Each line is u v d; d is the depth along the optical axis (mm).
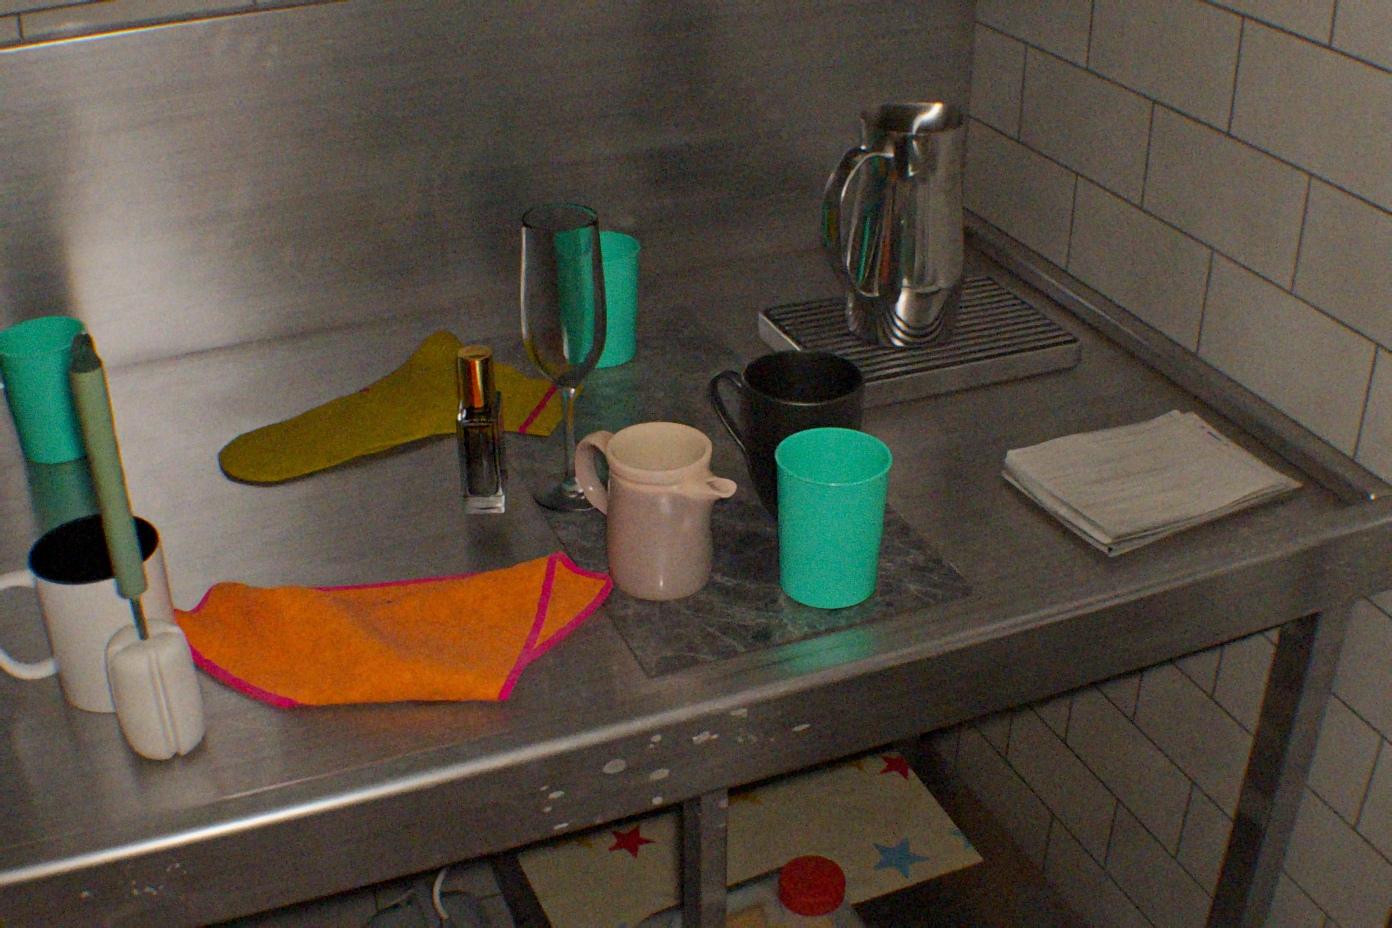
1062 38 1433
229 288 1386
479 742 899
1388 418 1145
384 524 1146
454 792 884
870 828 1820
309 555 1109
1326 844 1299
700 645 1015
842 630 1034
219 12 1279
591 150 1464
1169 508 1139
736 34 1466
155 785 893
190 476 1205
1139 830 1572
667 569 1042
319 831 860
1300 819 1327
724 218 1554
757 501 1170
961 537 1133
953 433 1268
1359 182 1123
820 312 1409
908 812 1843
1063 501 1141
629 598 1060
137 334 1370
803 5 1479
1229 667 1387
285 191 1365
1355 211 1134
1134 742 1553
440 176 1417
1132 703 1544
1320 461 1192
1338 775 1271
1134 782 1566
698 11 1440
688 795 958
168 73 1275
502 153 1431
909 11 1526
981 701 1023
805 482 1002
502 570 1063
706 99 1486
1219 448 1220
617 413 1290
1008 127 1549
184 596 1063
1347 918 1286
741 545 1118
